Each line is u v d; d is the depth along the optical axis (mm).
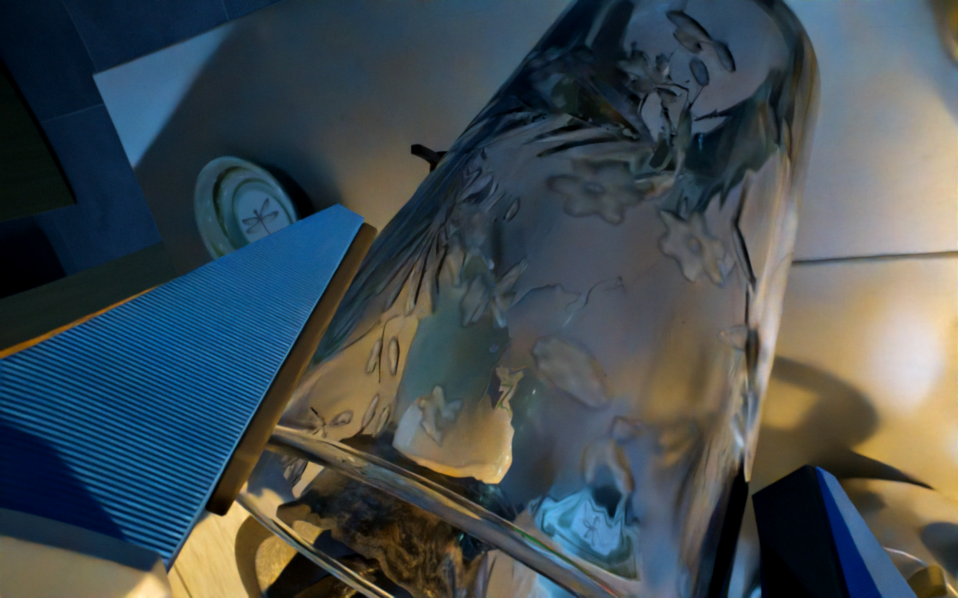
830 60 251
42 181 2048
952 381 279
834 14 244
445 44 319
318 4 341
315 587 392
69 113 1973
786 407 319
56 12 1810
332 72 355
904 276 271
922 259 266
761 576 89
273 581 404
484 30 308
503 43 306
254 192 407
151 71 415
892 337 283
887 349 286
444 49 321
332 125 370
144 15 1676
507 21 301
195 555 609
